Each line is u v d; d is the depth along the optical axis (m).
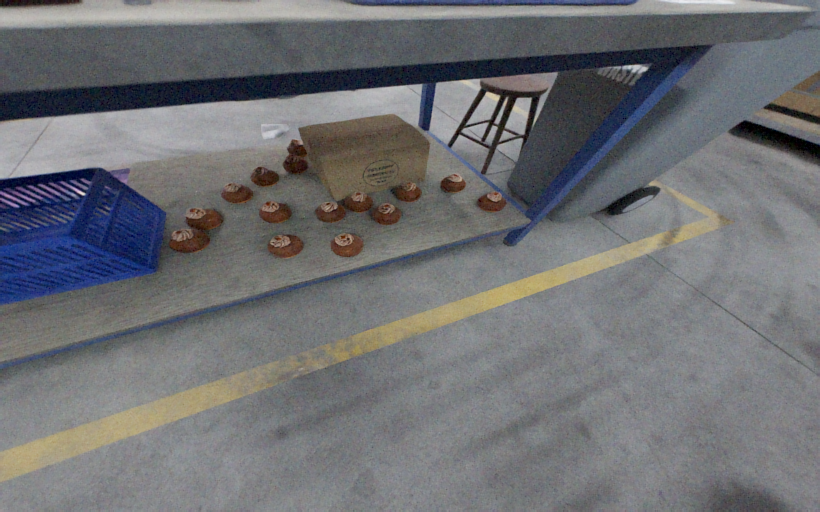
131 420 0.615
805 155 1.610
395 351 0.742
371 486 0.555
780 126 1.560
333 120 1.692
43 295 0.602
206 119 1.637
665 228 1.124
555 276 0.935
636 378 0.717
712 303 0.884
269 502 0.534
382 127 0.846
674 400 0.685
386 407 0.651
